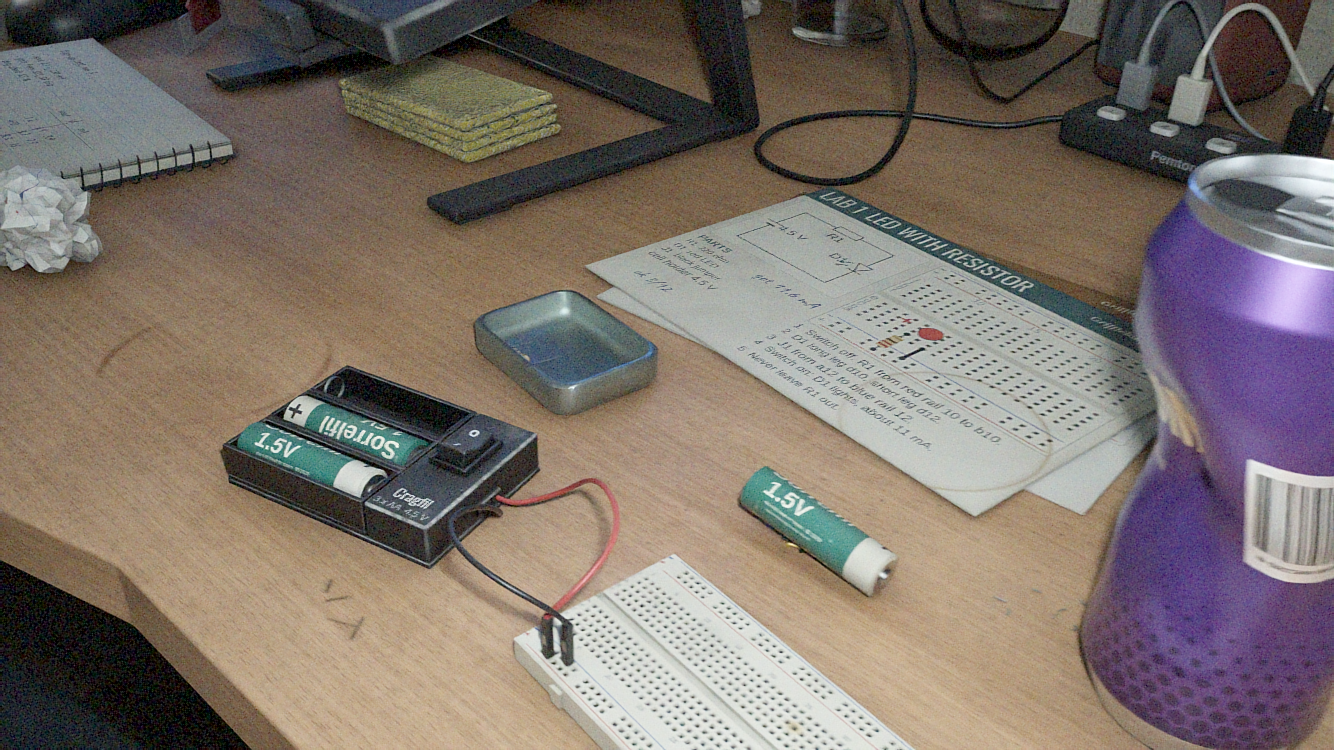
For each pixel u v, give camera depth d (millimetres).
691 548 354
